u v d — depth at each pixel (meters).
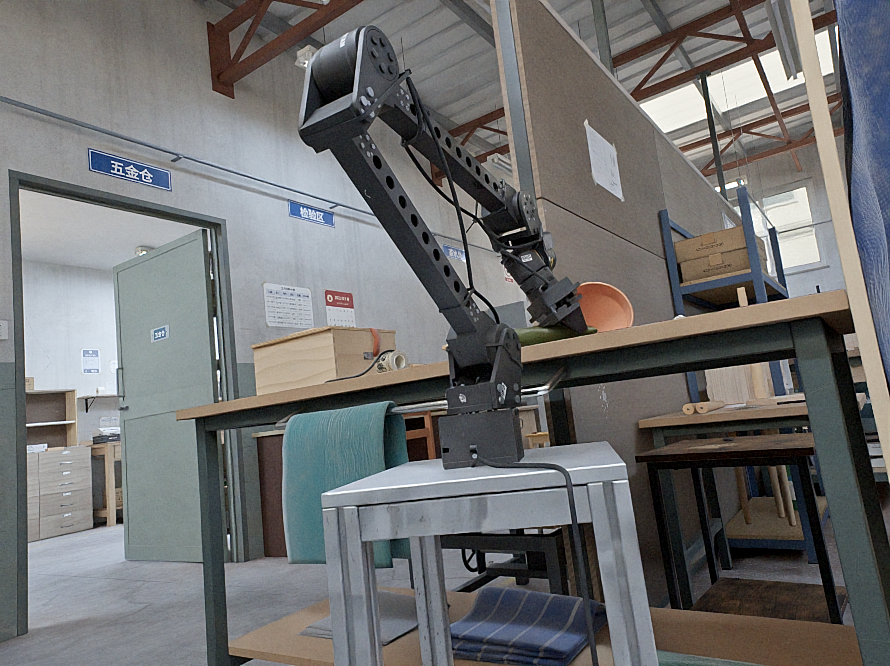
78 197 3.317
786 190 7.687
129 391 4.396
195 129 3.932
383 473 0.836
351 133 0.638
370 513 0.653
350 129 0.635
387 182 0.709
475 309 0.814
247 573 3.367
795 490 2.407
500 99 5.809
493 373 0.783
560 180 1.859
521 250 1.002
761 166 7.766
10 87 3.103
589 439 1.700
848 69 0.992
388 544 1.024
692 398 2.632
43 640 2.621
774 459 1.420
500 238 1.028
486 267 6.724
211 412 1.429
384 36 0.687
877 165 0.985
